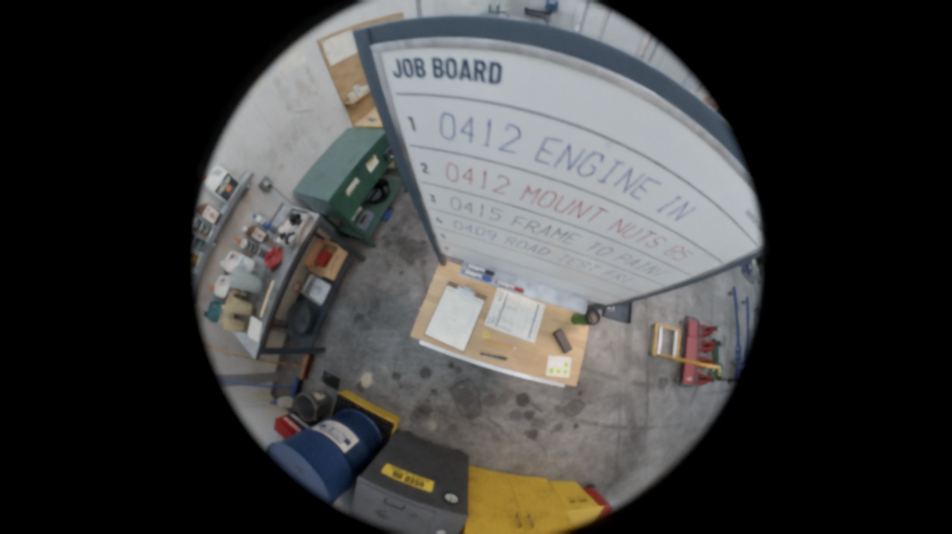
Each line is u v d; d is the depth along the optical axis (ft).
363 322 5.956
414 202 1.750
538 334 3.086
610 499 3.423
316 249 5.760
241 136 2.214
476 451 4.606
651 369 5.487
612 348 5.848
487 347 2.994
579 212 1.198
